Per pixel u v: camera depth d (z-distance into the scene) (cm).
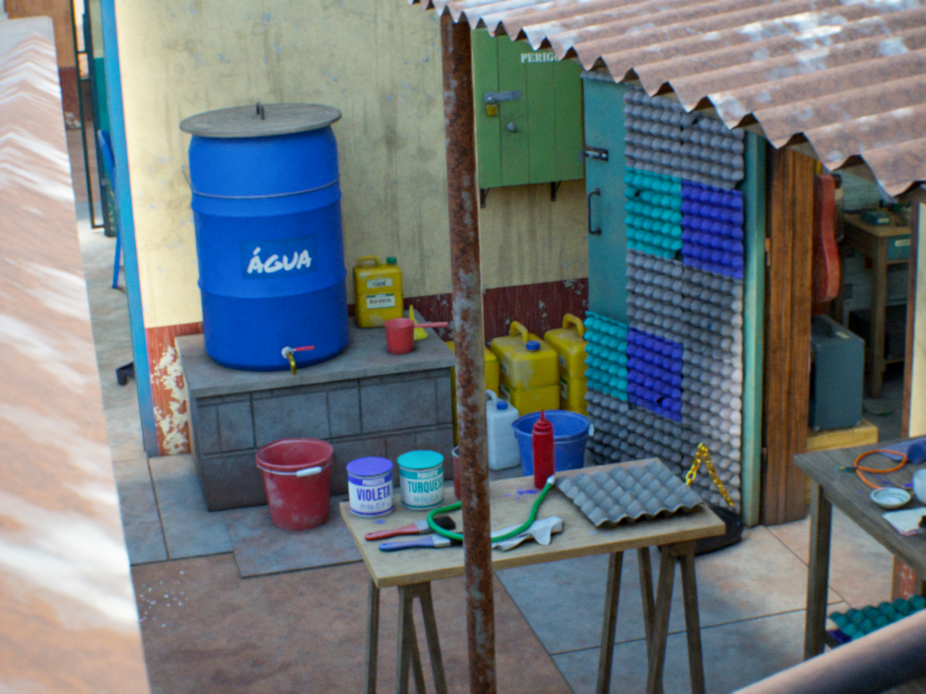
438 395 602.8
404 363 593.4
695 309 552.4
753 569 528.6
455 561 372.2
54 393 22.5
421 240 651.1
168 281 629.3
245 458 590.6
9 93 79.1
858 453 417.2
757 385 542.8
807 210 529.1
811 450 570.4
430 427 605.7
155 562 554.8
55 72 108.5
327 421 594.3
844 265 697.1
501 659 480.9
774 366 542.7
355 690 466.5
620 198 580.3
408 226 648.0
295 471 563.8
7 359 23.1
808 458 415.6
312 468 565.6
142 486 619.3
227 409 583.3
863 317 693.5
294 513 570.8
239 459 590.1
